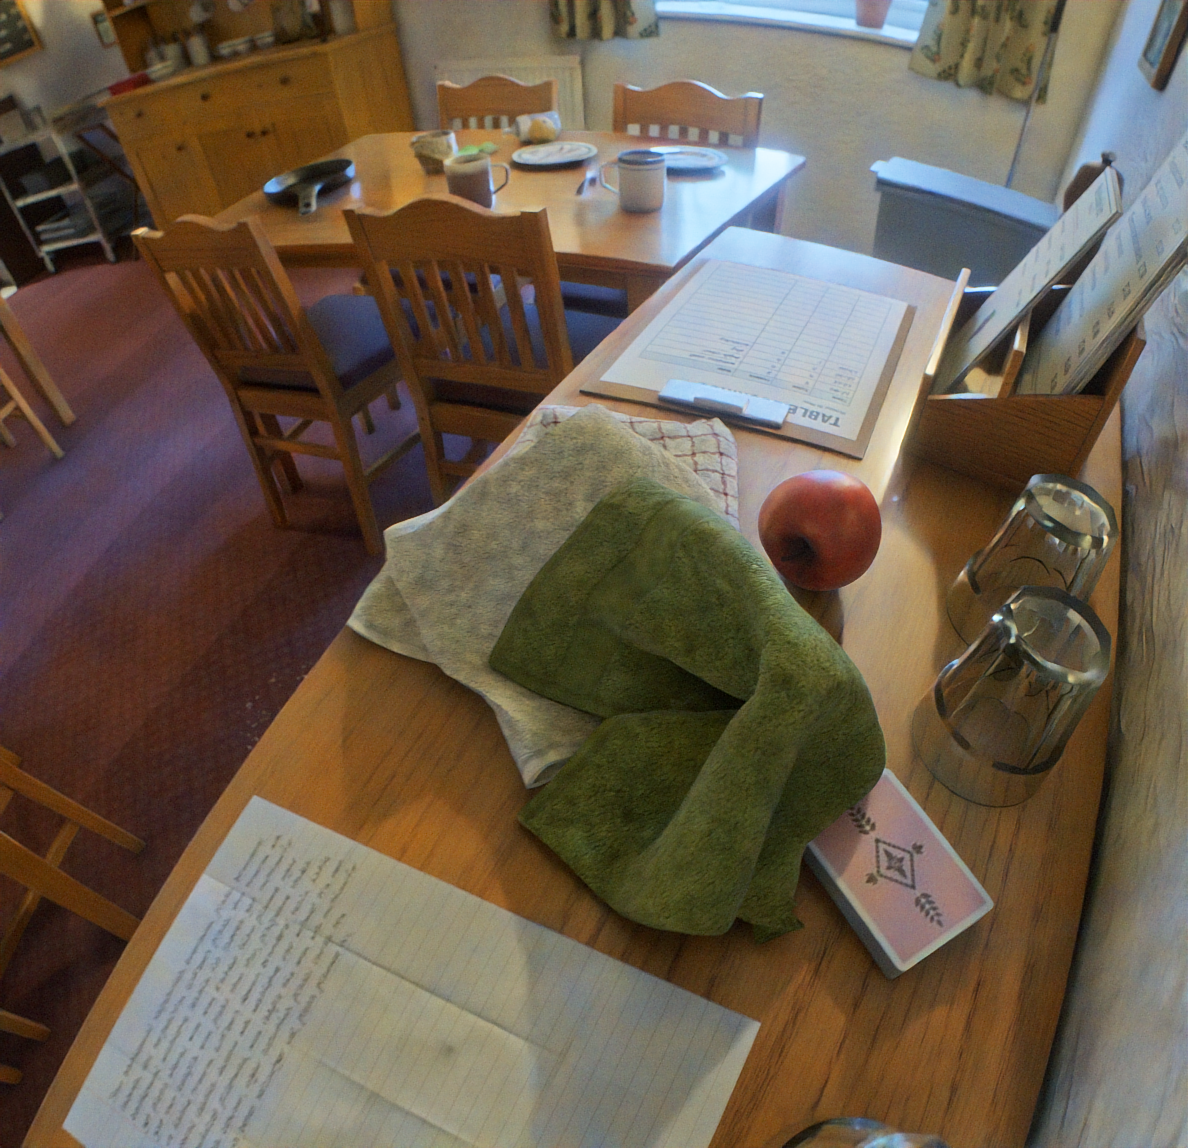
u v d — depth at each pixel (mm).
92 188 2742
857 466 459
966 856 350
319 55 1648
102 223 2738
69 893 1108
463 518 379
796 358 511
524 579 379
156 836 1392
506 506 369
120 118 1972
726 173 1023
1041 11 1067
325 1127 318
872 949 330
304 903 357
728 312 544
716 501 393
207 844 373
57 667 1599
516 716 361
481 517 376
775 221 1187
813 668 282
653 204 922
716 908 300
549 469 353
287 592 1614
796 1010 327
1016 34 1182
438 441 1312
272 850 369
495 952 344
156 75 1788
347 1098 322
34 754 1500
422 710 395
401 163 1146
